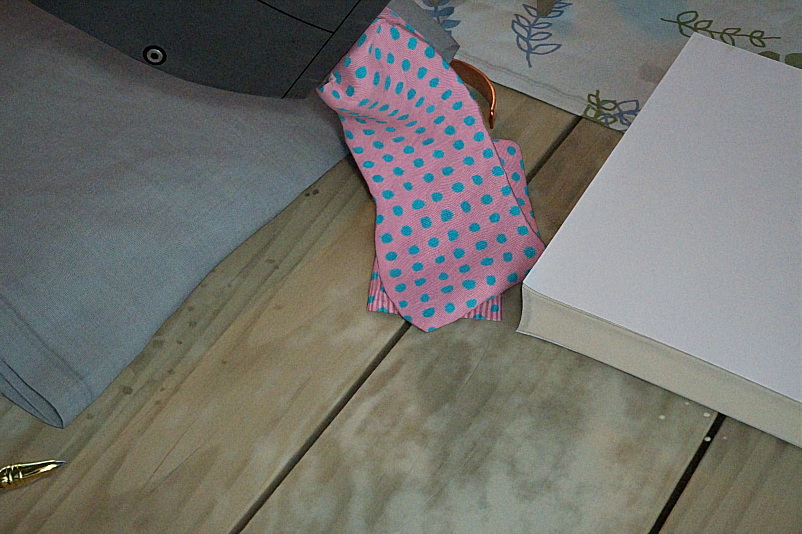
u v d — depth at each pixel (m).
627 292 0.546
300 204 0.618
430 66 0.534
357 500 0.511
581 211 0.576
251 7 0.473
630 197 0.583
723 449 0.530
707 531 0.504
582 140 0.651
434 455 0.525
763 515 0.509
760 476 0.521
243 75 0.496
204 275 0.573
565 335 0.554
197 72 0.492
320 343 0.562
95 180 0.576
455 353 0.560
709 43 0.657
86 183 0.576
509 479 0.518
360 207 0.617
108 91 0.628
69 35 0.648
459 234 0.584
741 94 0.632
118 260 0.554
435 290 0.570
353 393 0.554
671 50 0.698
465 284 0.568
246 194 0.585
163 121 0.610
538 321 0.557
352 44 0.498
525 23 0.711
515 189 0.619
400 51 0.521
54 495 0.510
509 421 0.537
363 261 0.595
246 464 0.521
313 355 0.558
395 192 0.585
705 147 0.606
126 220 0.562
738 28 0.712
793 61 0.694
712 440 0.534
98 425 0.532
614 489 0.516
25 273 0.542
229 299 0.578
